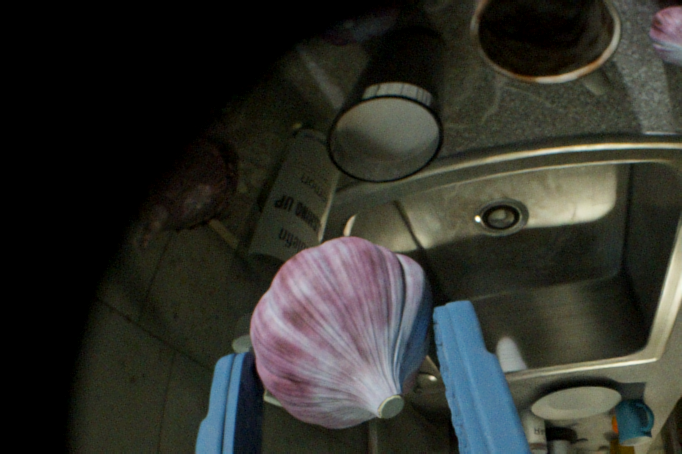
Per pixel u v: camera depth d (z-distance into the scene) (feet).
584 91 0.835
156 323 0.768
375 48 0.592
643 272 2.104
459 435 0.323
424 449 3.181
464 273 2.438
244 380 0.303
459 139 0.965
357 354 0.312
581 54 0.558
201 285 0.951
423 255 2.183
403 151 0.623
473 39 0.453
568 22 0.591
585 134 0.996
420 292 0.351
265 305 0.286
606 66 0.748
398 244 1.816
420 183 1.101
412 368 0.371
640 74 0.770
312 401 0.328
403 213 1.835
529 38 0.622
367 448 1.741
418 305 0.349
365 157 0.608
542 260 2.415
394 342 0.333
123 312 0.630
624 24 0.605
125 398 0.665
